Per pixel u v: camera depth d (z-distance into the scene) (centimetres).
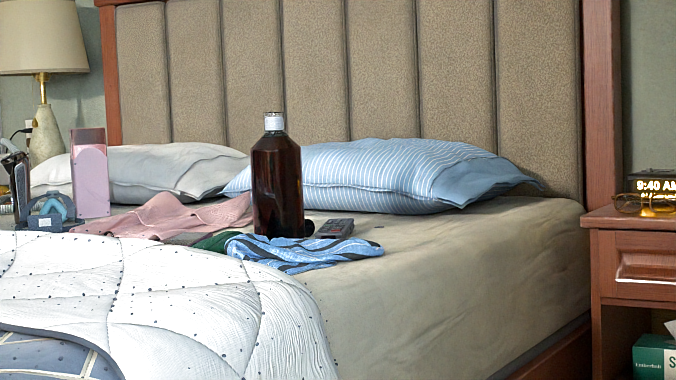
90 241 140.1
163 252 130.7
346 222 174.2
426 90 242.3
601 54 220.7
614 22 220.1
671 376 194.4
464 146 213.1
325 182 205.9
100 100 318.7
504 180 203.8
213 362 102.4
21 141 341.2
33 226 196.2
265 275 120.2
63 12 298.4
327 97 258.0
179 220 187.9
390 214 202.6
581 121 224.8
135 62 292.5
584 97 224.0
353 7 250.9
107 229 187.2
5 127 344.9
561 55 222.9
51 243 144.4
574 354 200.4
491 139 235.4
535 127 227.9
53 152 304.7
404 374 143.5
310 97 260.6
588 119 223.8
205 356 101.6
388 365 139.3
